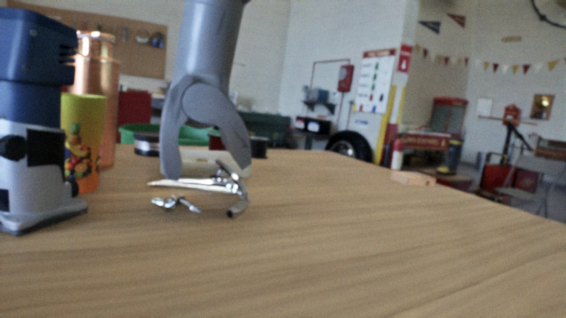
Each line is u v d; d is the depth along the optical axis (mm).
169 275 255
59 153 318
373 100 3558
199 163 552
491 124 7226
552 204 4534
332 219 424
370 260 320
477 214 525
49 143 303
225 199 454
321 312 230
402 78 3391
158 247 297
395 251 349
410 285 280
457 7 7090
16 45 264
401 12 3264
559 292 289
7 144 258
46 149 301
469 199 626
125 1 4128
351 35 3923
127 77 4336
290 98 5146
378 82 3501
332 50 4239
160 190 463
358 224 417
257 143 793
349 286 269
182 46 348
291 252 317
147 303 218
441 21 6916
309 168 750
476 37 7513
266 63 5223
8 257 242
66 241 285
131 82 4371
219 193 472
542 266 340
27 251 256
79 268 246
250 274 269
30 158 290
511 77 6793
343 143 3642
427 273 305
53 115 308
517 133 4293
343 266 302
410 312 240
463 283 290
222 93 352
